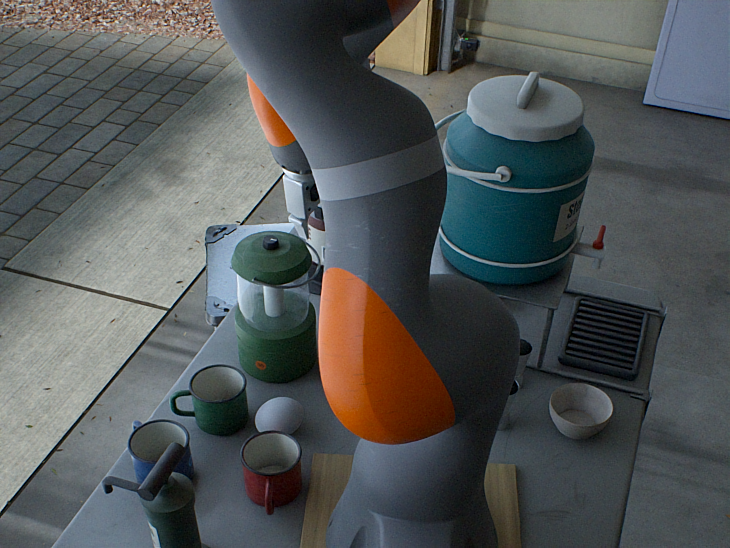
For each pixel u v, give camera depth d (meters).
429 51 4.001
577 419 1.477
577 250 1.506
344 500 1.207
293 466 1.278
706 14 3.655
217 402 1.363
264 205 3.233
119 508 1.309
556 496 1.362
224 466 1.376
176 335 2.703
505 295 1.470
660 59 3.802
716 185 3.476
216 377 1.437
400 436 0.964
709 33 3.690
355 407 0.946
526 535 1.307
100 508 1.307
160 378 2.566
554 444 1.440
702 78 3.794
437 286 0.981
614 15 3.892
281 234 1.418
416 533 1.100
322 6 0.826
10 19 4.294
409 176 0.890
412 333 0.921
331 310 0.944
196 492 1.337
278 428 1.383
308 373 1.533
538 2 3.954
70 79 3.879
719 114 3.854
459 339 0.947
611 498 1.364
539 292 1.480
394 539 1.095
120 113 3.678
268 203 3.243
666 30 3.732
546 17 3.987
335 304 0.938
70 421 2.430
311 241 1.662
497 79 1.407
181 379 1.509
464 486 1.103
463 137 1.373
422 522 1.112
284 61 0.840
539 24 4.017
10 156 3.400
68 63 3.991
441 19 3.988
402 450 1.101
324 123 0.867
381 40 0.973
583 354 1.570
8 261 2.934
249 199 3.257
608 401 1.452
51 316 2.740
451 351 0.941
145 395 2.514
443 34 3.978
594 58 4.008
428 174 0.903
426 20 3.878
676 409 2.569
